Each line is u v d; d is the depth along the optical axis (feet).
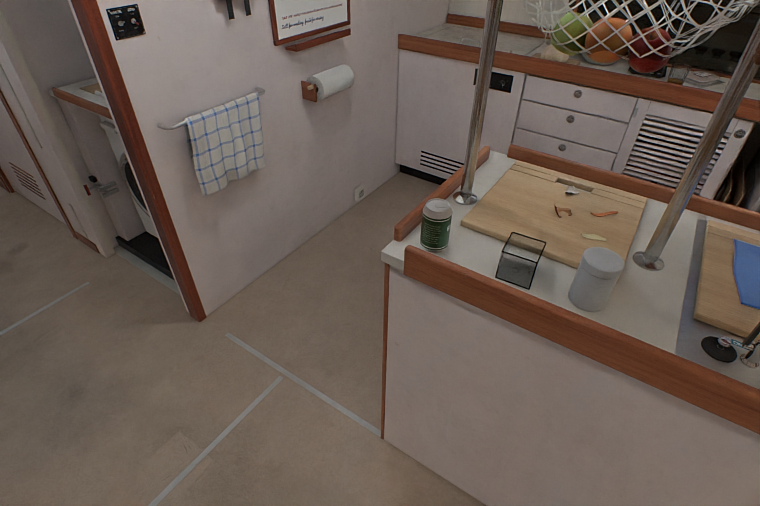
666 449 2.845
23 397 5.556
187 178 5.523
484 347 3.331
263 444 5.151
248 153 5.930
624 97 6.699
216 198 6.037
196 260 6.142
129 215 7.663
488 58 3.116
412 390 4.254
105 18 4.085
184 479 4.816
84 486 4.726
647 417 2.796
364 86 7.955
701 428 2.605
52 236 8.216
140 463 4.941
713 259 3.214
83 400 5.546
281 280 7.367
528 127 7.811
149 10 4.391
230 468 4.924
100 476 4.815
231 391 5.699
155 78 4.706
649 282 3.099
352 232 8.450
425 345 3.744
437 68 8.190
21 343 6.232
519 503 4.252
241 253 6.861
